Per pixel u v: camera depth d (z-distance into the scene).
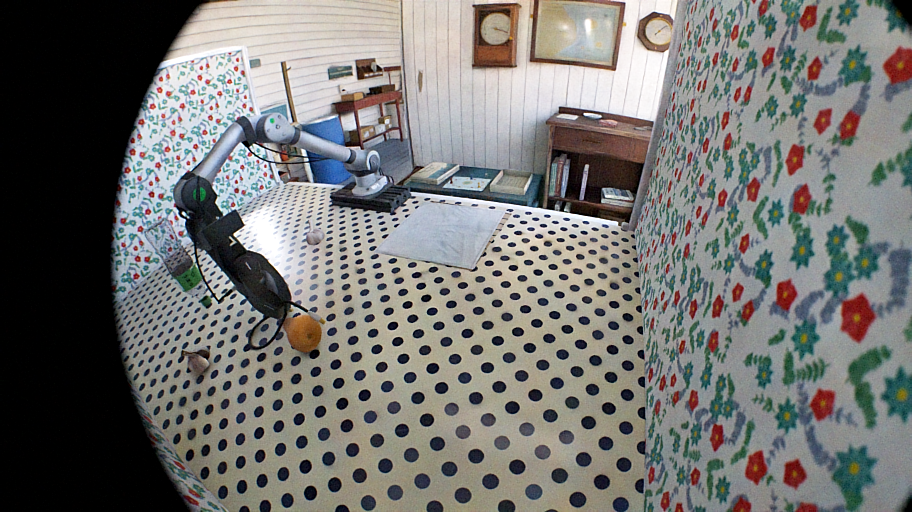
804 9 0.124
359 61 2.975
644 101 1.527
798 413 0.122
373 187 0.817
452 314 0.531
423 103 1.754
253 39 1.488
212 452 0.224
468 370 0.441
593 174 1.870
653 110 1.548
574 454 0.348
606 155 1.506
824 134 0.130
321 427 0.319
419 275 0.607
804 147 0.151
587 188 1.881
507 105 1.695
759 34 0.196
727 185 0.278
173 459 0.166
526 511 0.282
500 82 1.605
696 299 0.321
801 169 0.156
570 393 0.425
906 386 0.060
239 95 0.663
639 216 0.785
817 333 0.125
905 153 0.071
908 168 0.070
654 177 0.658
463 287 0.591
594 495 0.302
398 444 0.329
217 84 0.554
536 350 0.485
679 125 0.484
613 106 1.586
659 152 0.633
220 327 0.401
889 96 0.074
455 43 1.471
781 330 0.160
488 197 1.566
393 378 0.410
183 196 0.260
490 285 0.603
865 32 0.078
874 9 0.065
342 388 0.377
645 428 0.380
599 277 0.651
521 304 0.568
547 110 1.677
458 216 0.811
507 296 0.582
